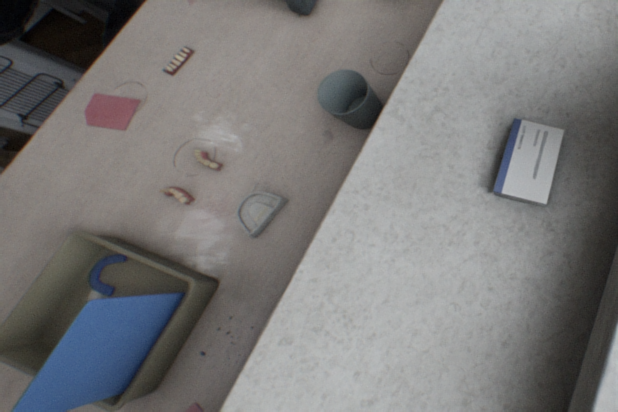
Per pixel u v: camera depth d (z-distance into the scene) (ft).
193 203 1.808
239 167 1.866
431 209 1.236
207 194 1.822
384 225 1.217
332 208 1.229
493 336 1.128
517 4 1.483
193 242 1.755
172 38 2.071
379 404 1.068
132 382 1.440
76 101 1.948
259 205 1.762
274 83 2.006
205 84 1.994
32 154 1.860
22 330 1.539
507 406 1.075
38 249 1.729
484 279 1.175
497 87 1.373
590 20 1.469
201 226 1.776
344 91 1.885
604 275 1.187
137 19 2.101
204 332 1.644
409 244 1.201
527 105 1.355
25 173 1.831
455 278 1.174
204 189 1.829
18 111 3.648
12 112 3.615
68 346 1.196
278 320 1.126
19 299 1.665
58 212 1.780
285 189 1.839
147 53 2.040
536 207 1.246
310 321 1.128
